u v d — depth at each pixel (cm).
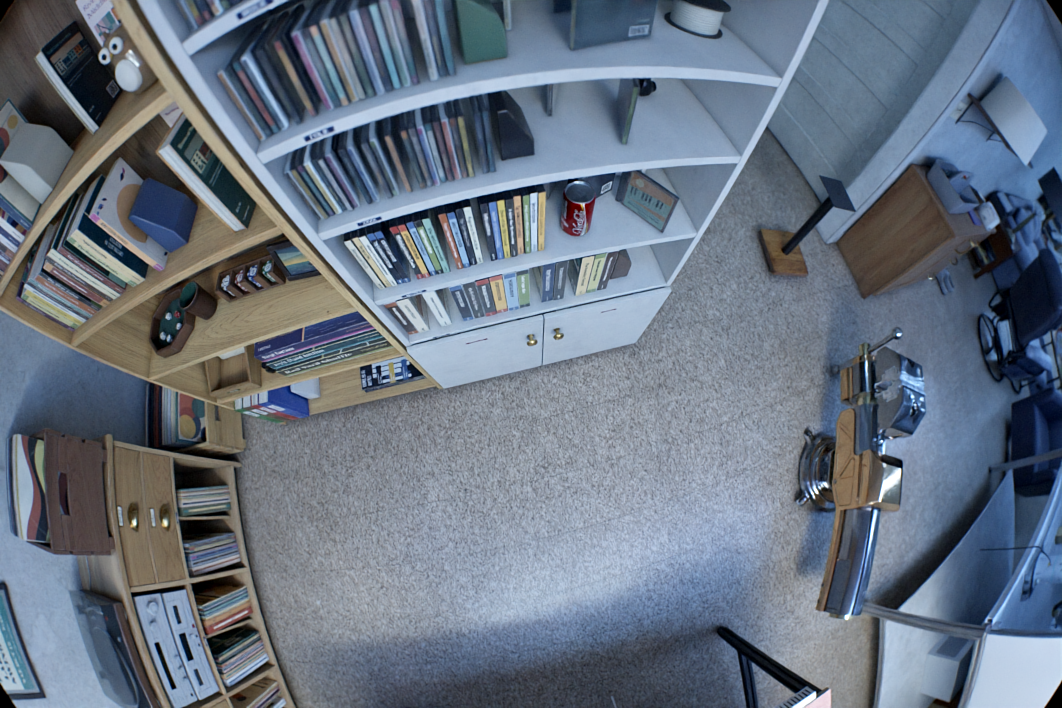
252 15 19.5
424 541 134.8
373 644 119.5
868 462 100.3
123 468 72.7
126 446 76.8
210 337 76.9
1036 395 97.3
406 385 147.0
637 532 134.7
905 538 121.2
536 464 144.1
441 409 151.4
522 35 41.3
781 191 188.1
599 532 135.3
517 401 152.0
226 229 49.3
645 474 141.8
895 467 95.1
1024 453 99.2
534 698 112.4
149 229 41.2
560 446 146.2
